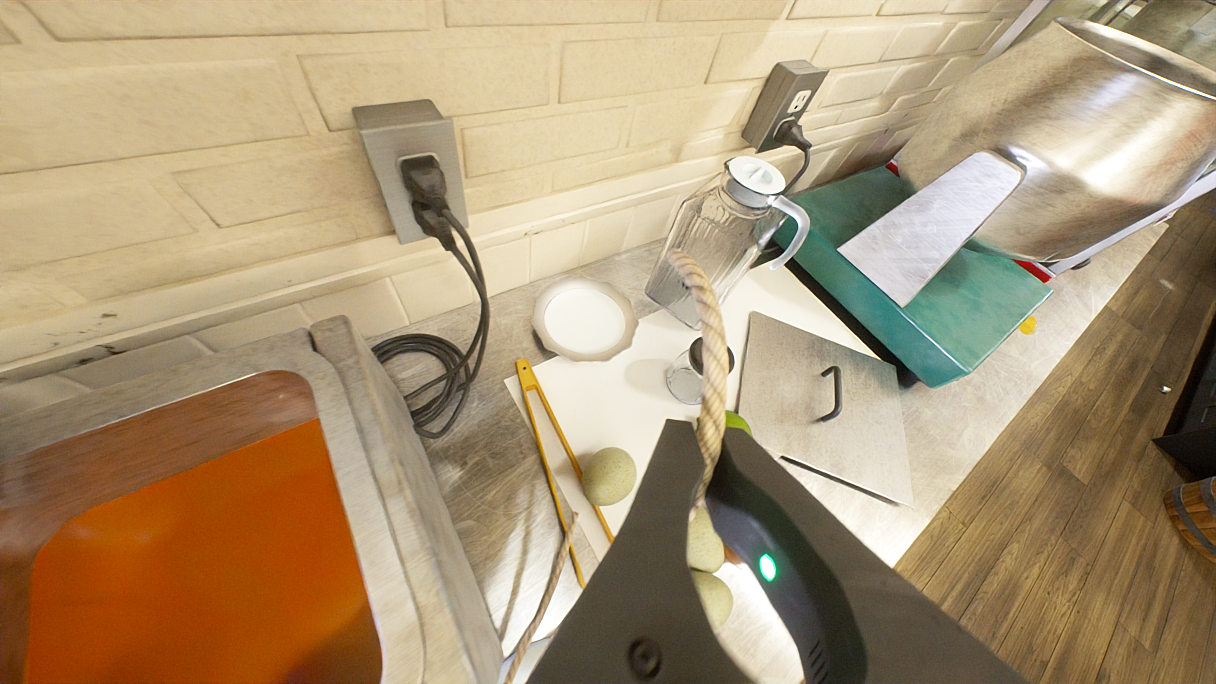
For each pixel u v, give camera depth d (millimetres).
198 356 395
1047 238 501
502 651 339
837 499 501
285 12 241
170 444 269
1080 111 429
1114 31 511
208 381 252
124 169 260
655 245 706
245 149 287
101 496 272
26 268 273
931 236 537
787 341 619
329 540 292
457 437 457
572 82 382
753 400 547
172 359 382
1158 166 422
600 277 638
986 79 504
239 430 296
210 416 269
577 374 529
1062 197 461
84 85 221
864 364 622
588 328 568
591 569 408
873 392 594
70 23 202
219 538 281
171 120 251
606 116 438
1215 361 2196
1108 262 981
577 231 573
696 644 64
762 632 405
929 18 646
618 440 488
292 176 314
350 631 266
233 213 312
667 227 708
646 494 92
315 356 274
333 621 268
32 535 255
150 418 243
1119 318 2473
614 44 375
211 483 298
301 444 324
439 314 546
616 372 542
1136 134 414
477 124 368
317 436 329
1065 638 1328
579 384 521
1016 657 1267
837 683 72
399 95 310
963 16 701
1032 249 518
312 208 343
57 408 233
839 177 969
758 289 687
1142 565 1535
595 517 434
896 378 618
